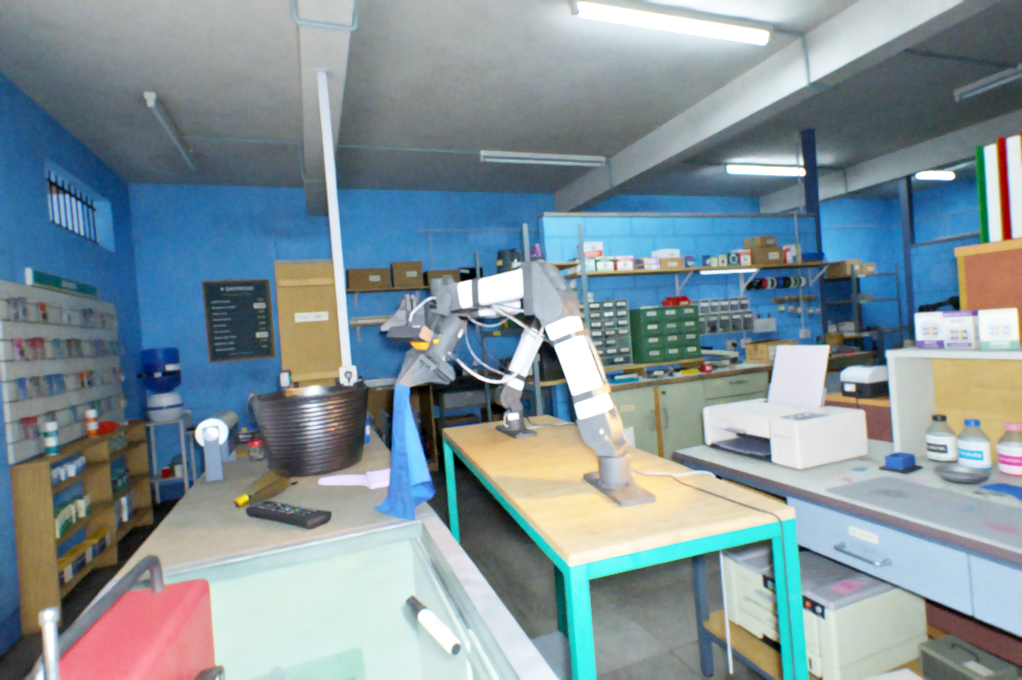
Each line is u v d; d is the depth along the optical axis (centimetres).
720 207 706.9
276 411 142.5
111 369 385.8
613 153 489.6
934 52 343.9
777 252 421.1
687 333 384.1
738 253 414.2
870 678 139.6
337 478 138.8
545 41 289.5
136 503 407.6
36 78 290.6
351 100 341.4
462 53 295.0
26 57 270.7
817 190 470.6
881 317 814.0
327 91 248.8
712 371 368.9
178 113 342.5
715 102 373.7
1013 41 339.4
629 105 384.0
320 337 343.6
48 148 326.8
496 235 592.2
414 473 104.5
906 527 116.6
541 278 102.8
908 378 160.7
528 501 98.7
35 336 287.1
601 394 101.0
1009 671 139.9
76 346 322.0
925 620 160.3
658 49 308.2
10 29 248.0
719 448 185.5
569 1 253.8
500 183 558.5
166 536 107.5
